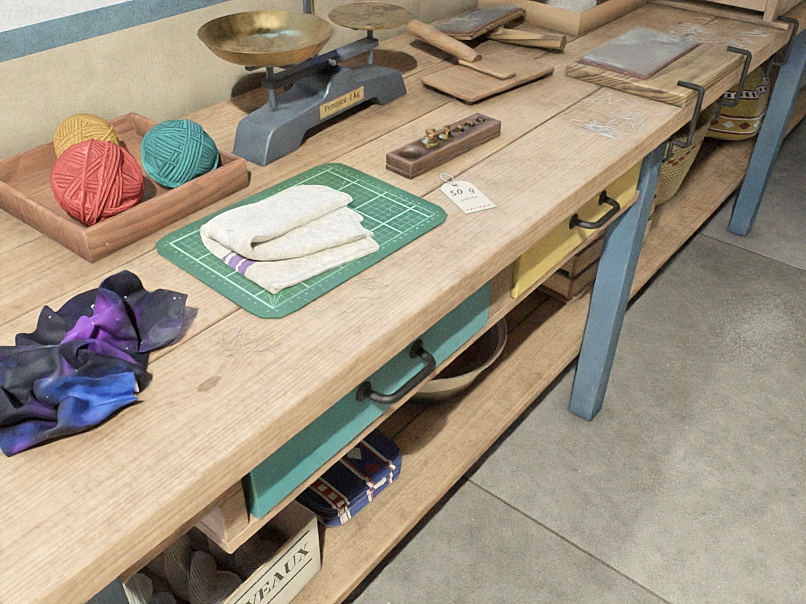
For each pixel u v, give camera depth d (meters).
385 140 1.099
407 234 0.888
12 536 0.551
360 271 0.826
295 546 1.085
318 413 0.701
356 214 0.902
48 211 0.843
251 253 0.792
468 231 0.902
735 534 1.490
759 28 1.566
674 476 1.605
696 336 1.984
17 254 0.845
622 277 1.480
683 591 1.388
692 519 1.517
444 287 0.810
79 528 0.557
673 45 1.372
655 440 1.686
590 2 1.536
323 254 0.836
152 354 0.713
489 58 1.324
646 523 1.507
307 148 1.074
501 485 1.577
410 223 0.908
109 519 0.564
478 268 0.850
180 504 0.592
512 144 1.097
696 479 1.599
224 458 0.616
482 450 1.400
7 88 0.952
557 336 1.659
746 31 1.548
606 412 1.754
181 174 0.913
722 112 2.416
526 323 1.693
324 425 0.803
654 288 2.154
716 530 1.497
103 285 0.699
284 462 0.769
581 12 1.478
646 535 1.484
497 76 1.240
